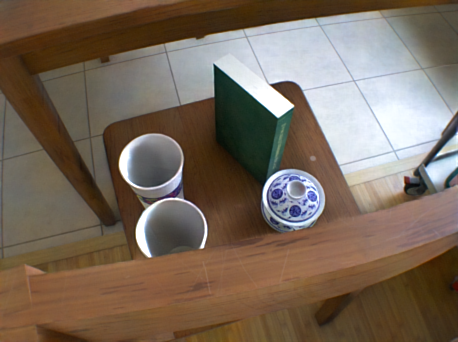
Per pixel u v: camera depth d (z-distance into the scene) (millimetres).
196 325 186
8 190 1190
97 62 1469
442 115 1364
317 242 138
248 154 665
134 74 1435
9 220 1139
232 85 560
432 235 139
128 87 1404
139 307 126
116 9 500
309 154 735
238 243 138
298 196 619
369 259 135
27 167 1234
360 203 1185
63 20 491
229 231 659
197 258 135
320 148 742
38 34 483
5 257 1079
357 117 1348
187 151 735
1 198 1176
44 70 587
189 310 143
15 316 122
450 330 987
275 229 649
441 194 148
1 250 1090
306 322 1009
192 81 1418
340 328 1000
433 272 1073
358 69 1465
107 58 1454
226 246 137
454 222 142
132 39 591
